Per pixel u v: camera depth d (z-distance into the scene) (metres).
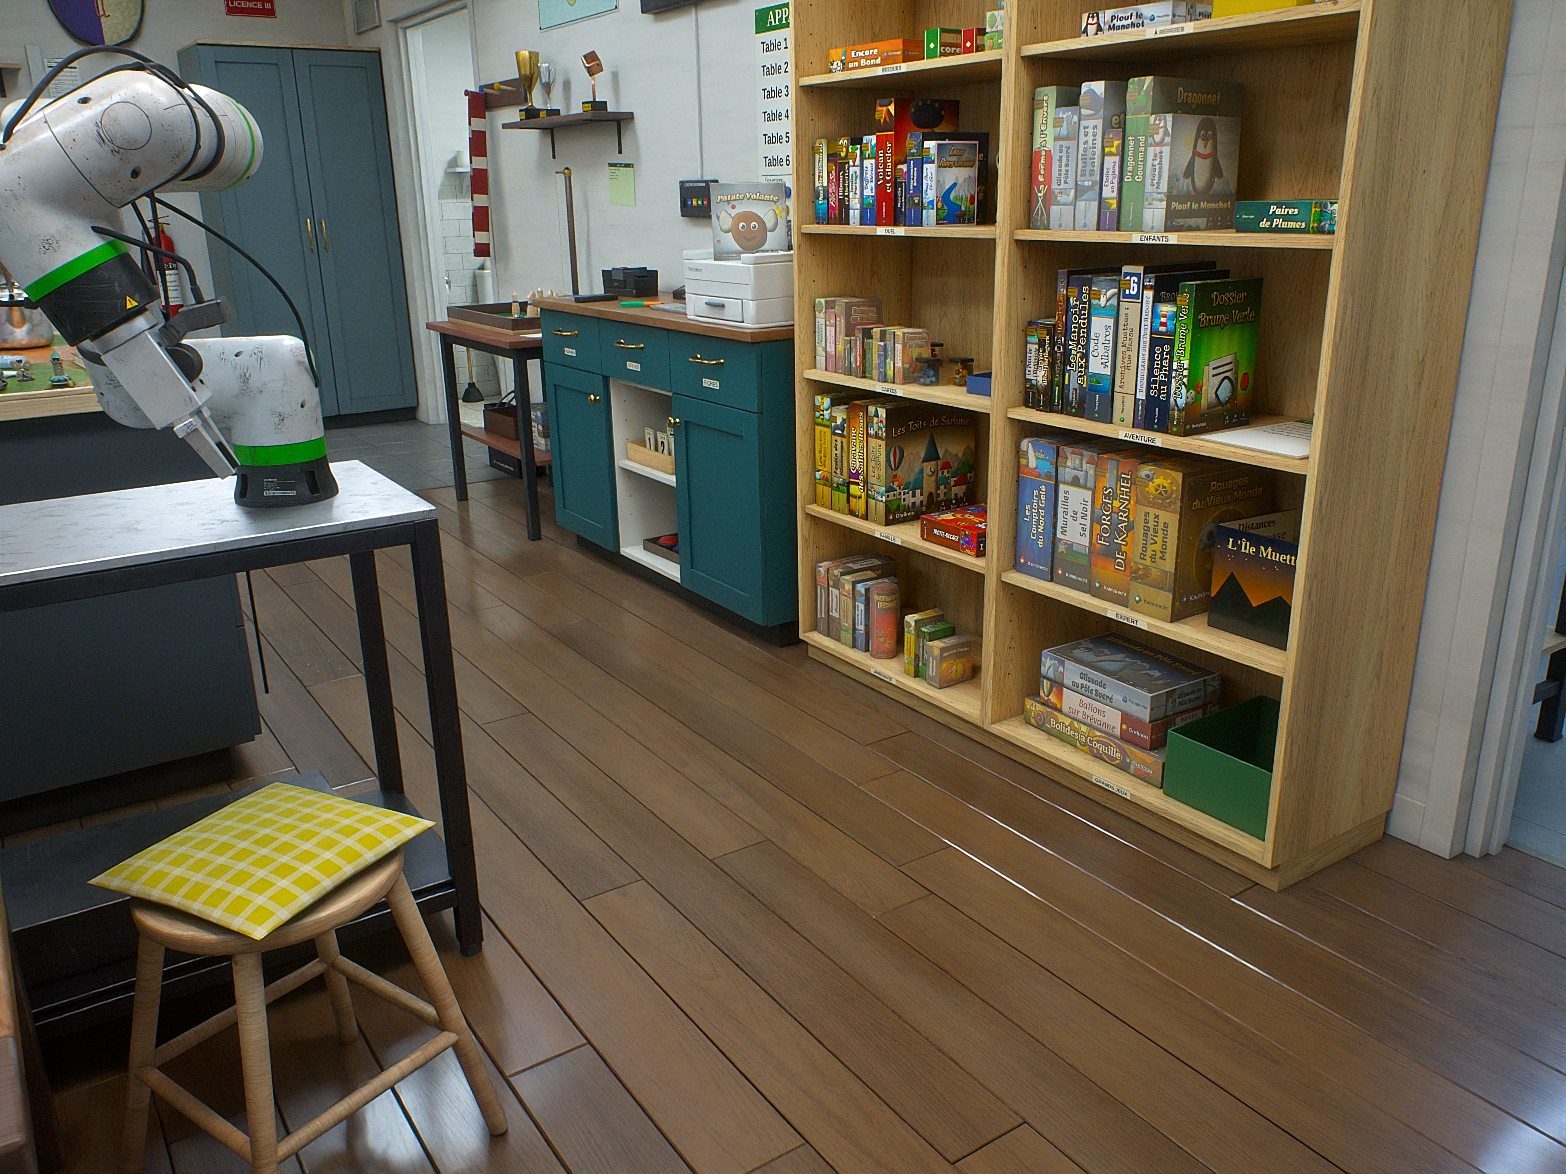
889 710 3.075
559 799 2.656
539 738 2.954
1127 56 2.410
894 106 2.738
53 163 1.149
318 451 1.929
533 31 4.980
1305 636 2.097
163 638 2.593
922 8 3.073
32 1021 1.634
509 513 5.036
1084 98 2.290
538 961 2.096
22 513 1.891
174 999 2.015
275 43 6.248
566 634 3.645
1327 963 2.052
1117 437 2.344
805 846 2.447
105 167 1.165
